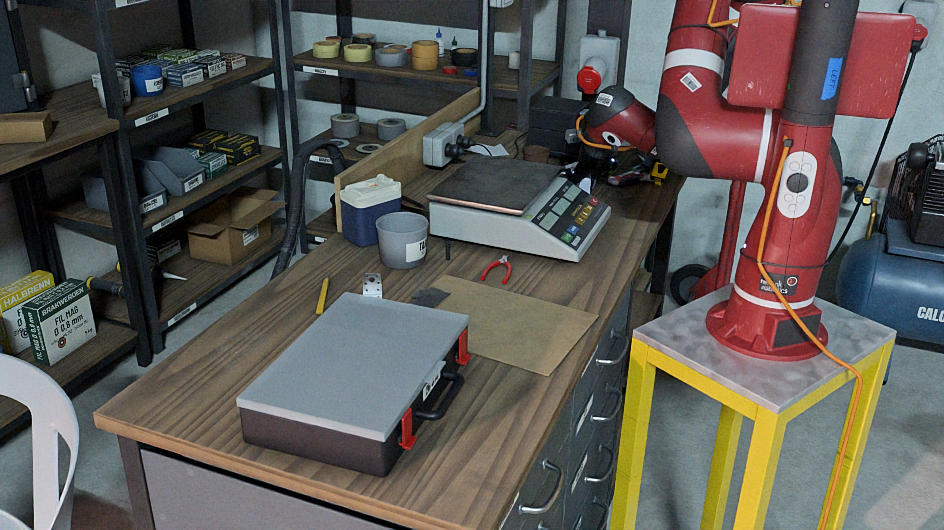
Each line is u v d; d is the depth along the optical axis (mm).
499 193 1845
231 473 1383
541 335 1538
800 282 1443
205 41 3753
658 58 3399
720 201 3541
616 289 1704
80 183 3251
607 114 1838
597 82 2313
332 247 1853
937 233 2889
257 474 1230
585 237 1829
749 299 1485
